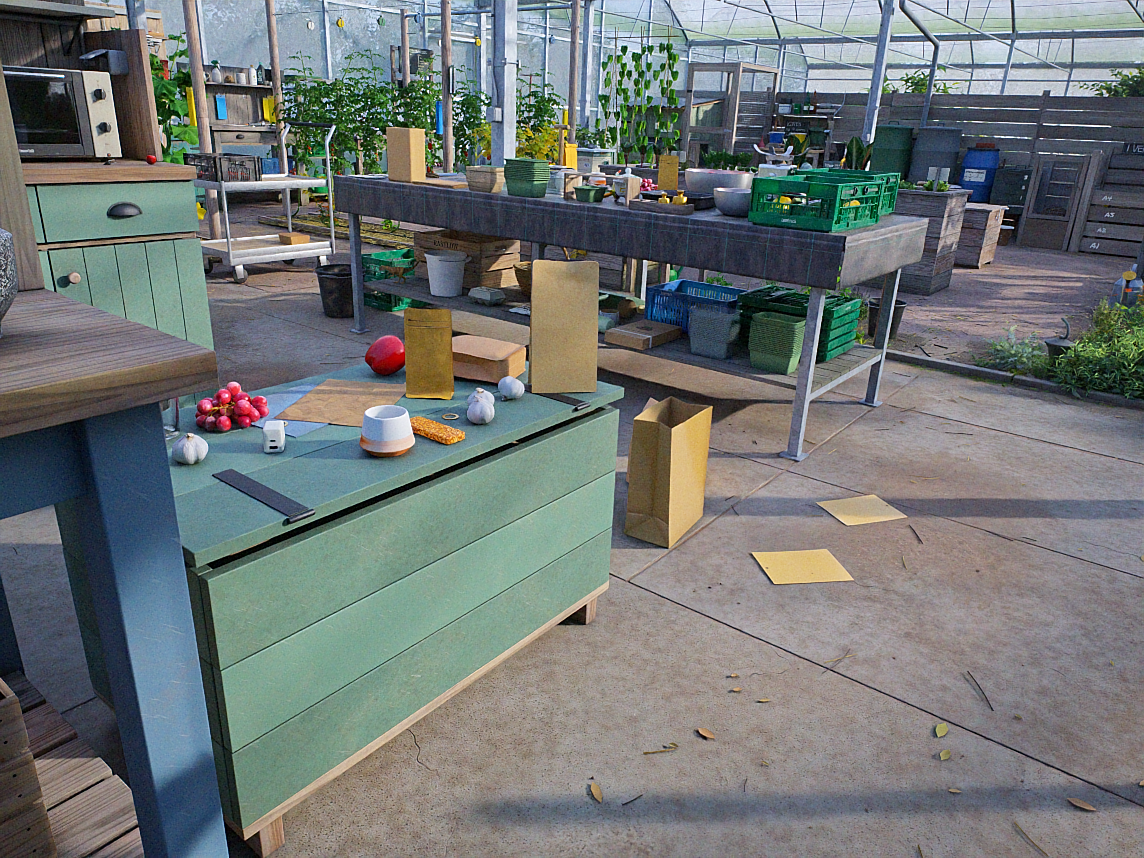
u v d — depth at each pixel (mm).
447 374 1575
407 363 1569
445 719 1541
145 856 901
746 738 1527
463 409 1535
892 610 1959
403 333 4235
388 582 1288
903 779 1446
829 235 2530
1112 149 8844
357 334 4178
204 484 1185
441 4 6188
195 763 851
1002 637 1872
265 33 23008
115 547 724
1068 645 1853
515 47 4379
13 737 884
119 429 701
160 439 732
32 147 2365
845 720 1585
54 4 2481
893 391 3635
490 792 1379
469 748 1473
